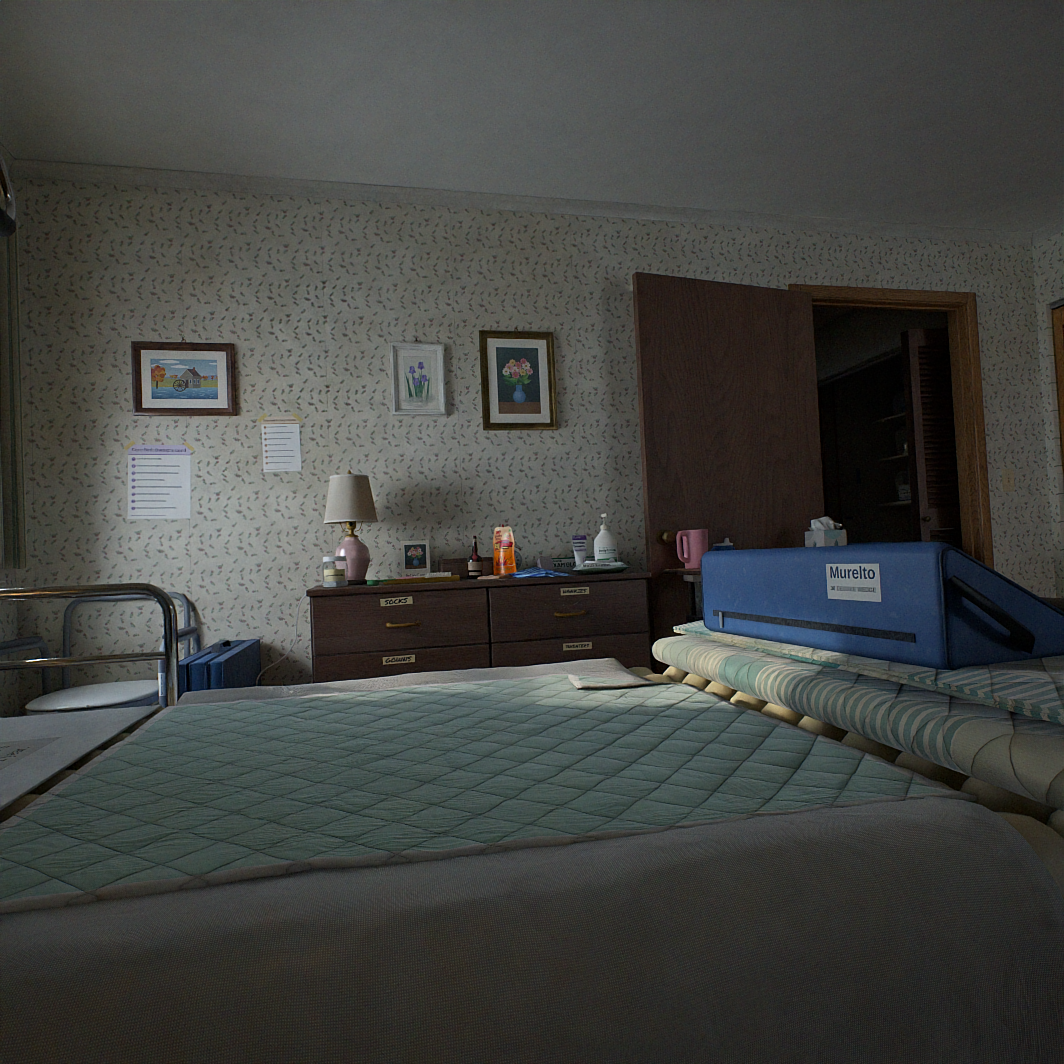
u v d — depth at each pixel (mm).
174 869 472
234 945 361
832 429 5111
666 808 546
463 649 2290
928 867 433
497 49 2020
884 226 3239
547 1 1854
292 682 2608
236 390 2608
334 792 619
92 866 485
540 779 630
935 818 474
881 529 5167
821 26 1988
